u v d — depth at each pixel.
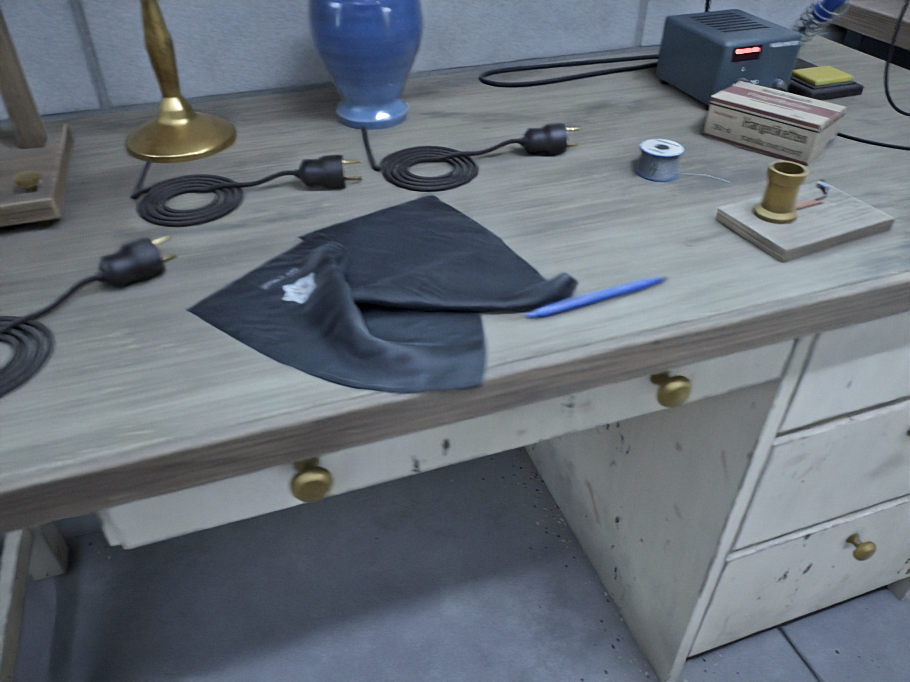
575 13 1.081
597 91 1.007
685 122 0.916
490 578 1.303
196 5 0.911
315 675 1.164
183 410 0.503
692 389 0.691
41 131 0.772
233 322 0.581
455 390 0.526
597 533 1.269
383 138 0.879
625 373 0.578
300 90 1.017
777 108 0.817
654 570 1.089
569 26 1.090
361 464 0.602
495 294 0.601
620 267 0.647
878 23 1.153
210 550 1.352
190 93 0.970
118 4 0.882
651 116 0.932
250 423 0.493
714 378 0.692
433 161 0.822
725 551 0.922
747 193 0.760
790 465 0.843
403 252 0.665
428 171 0.806
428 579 1.302
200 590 1.286
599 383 0.575
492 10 1.037
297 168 0.813
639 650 1.195
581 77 1.046
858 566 1.102
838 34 1.261
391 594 1.278
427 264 0.645
